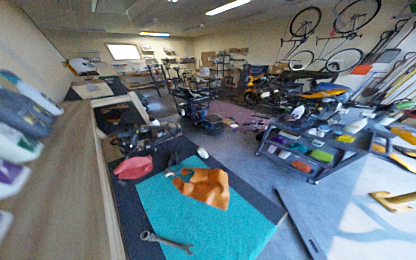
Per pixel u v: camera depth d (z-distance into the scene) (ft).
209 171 2.643
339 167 3.579
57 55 7.873
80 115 2.014
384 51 8.674
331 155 4.102
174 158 2.820
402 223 3.649
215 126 8.521
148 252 1.584
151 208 2.042
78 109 2.265
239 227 1.778
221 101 13.846
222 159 6.130
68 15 9.358
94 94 3.511
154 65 13.646
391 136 6.962
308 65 11.765
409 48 8.163
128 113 5.865
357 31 8.797
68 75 6.656
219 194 2.123
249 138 7.592
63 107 2.391
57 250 0.583
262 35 13.897
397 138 7.129
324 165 3.870
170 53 21.300
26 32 4.912
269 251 3.223
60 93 3.683
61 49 14.364
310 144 4.811
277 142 4.985
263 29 13.519
